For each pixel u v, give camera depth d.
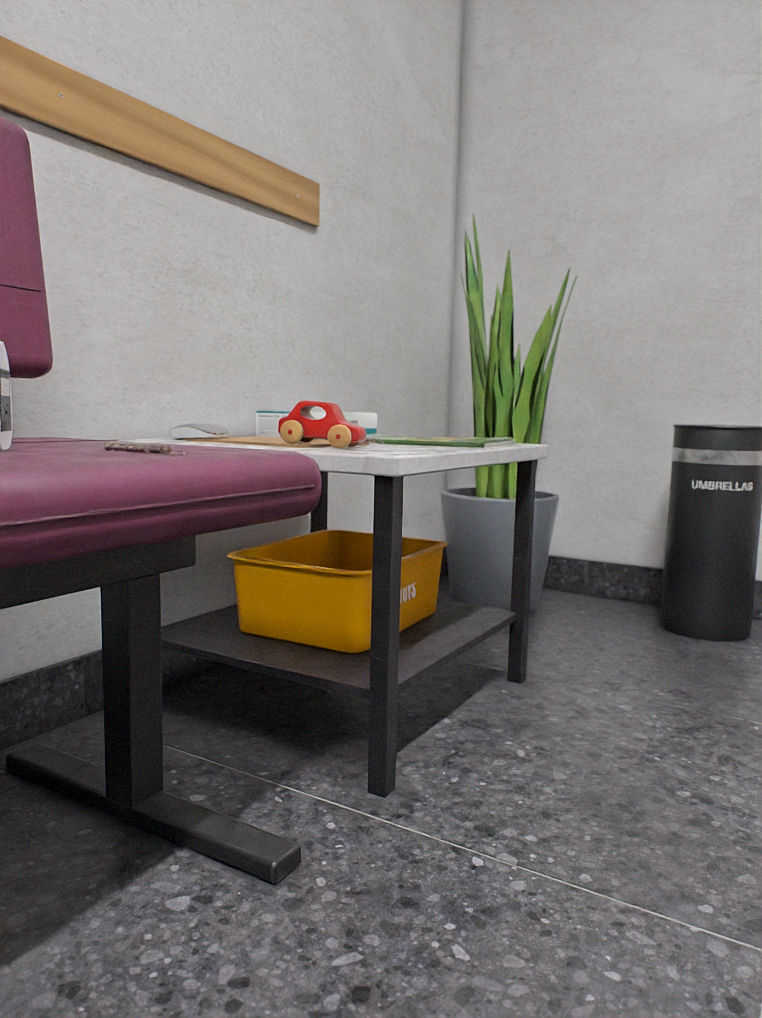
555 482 2.135
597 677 1.447
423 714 1.251
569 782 1.030
